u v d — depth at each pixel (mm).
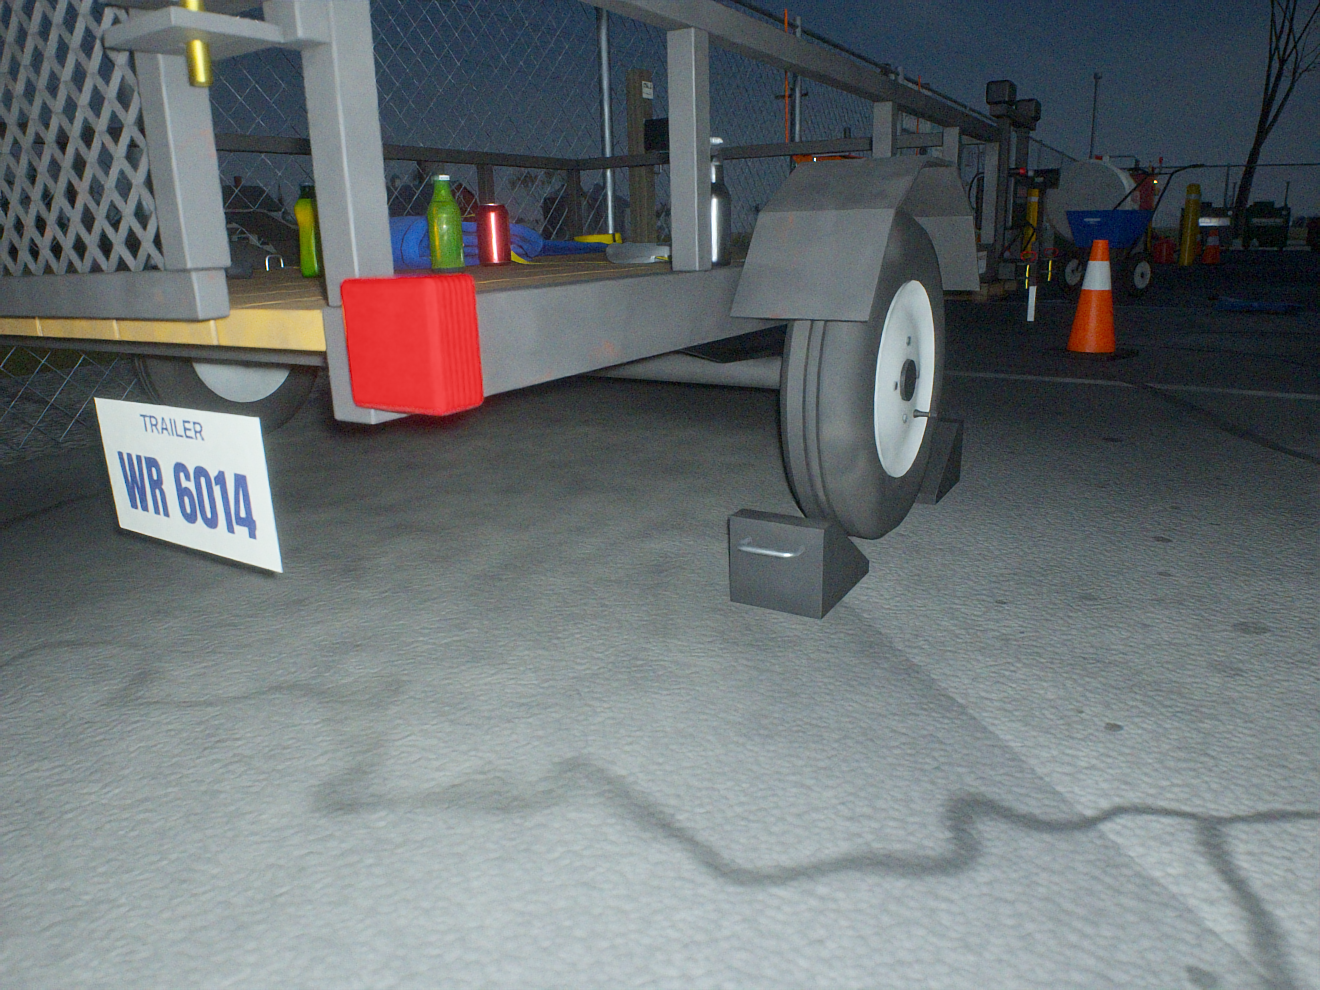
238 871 745
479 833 793
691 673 1077
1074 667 1058
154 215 722
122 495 966
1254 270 10304
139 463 928
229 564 1483
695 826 796
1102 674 1039
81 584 1406
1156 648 1097
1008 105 4253
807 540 1192
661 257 1695
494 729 964
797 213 1244
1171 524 1549
